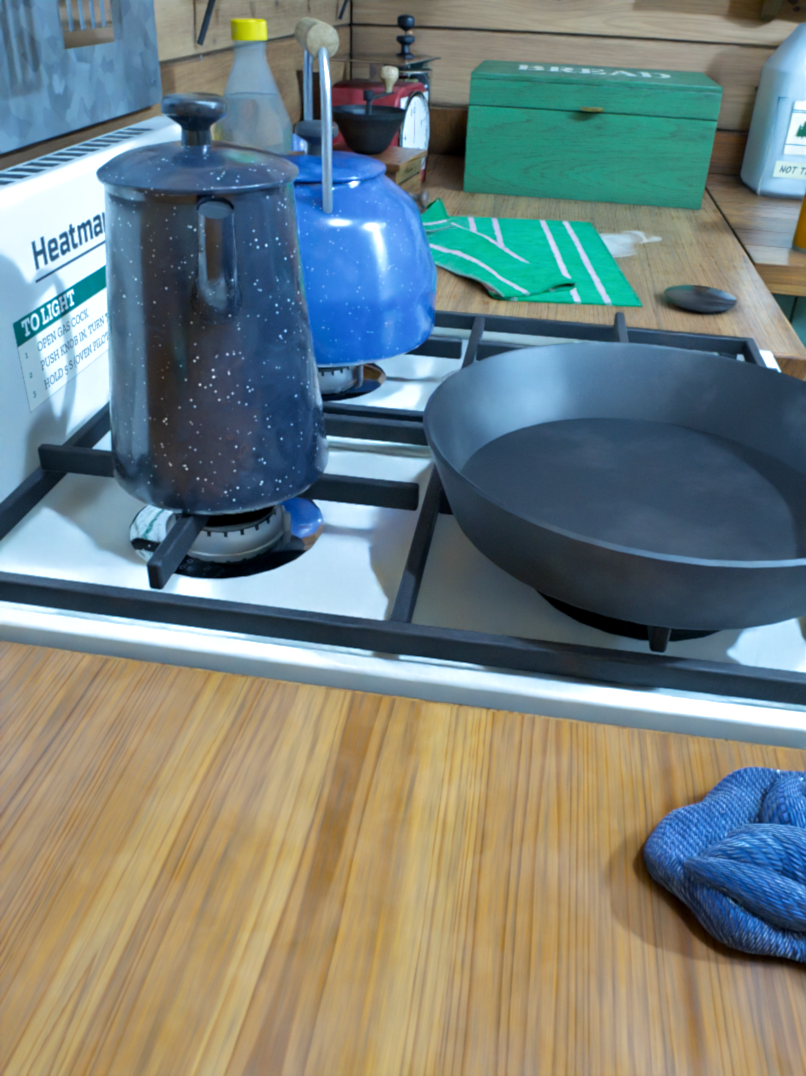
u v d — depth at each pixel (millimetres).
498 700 427
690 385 582
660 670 419
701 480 525
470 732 404
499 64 1413
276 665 438
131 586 501
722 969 309
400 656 458
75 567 515
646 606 401
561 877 340
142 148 440
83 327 629
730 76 1526
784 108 1361
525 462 537
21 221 537
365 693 424
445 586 511
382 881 337
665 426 587
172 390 452
